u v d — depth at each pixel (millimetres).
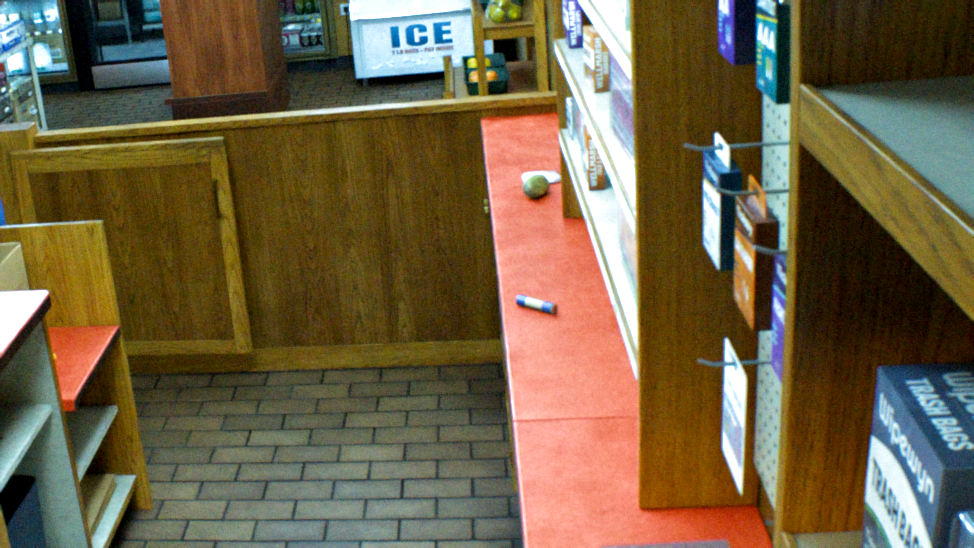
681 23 1393
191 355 4180
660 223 1478
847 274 600
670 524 1571
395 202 3848
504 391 3755
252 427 3761
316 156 3851
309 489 3365
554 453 1790
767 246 1054
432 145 3761
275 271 4014
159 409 3965
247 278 4044
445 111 3701
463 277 3885
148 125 3937
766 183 1376
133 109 8362
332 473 3431
